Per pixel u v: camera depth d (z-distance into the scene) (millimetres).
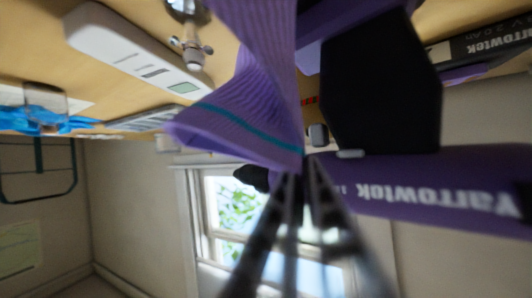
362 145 87
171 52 166
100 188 1392
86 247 1477
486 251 389
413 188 67
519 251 366
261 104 82
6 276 1109
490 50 160
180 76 187
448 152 68
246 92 84
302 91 190
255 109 79
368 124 85
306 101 189
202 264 879
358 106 87
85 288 1324
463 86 397
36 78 205
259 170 129
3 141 1157
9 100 264
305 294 582
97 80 220
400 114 76
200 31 146
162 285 1016
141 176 1084
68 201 1409
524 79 355
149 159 1034
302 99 199
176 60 171
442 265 425
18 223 1174
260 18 60
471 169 59
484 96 382
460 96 400
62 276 1322
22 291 1158
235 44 166
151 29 140
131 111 363
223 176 835
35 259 1222
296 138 66
